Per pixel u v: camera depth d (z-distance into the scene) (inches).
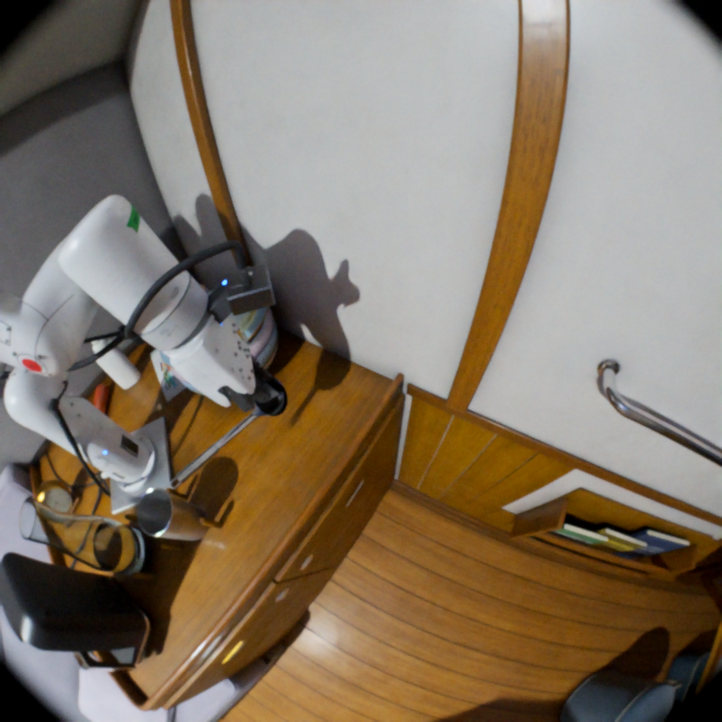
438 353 15.83
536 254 8.72
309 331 22.64
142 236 5.67
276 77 7.95
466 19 3.69
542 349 11.36
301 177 11.97
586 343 9.63
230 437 12.04
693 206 3.46
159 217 21.60
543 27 2.55
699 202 3.20
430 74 5.87
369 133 8.71
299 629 26.60
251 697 16.76
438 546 34.87
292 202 13.53
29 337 3.63
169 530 10.06
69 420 9.21
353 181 10.81
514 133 5.69
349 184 11.03
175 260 7.30
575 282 8.39
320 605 29.47
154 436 17.35
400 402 20.43
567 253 7.89
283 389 14.50
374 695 18.60
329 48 6.21
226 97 9.62
